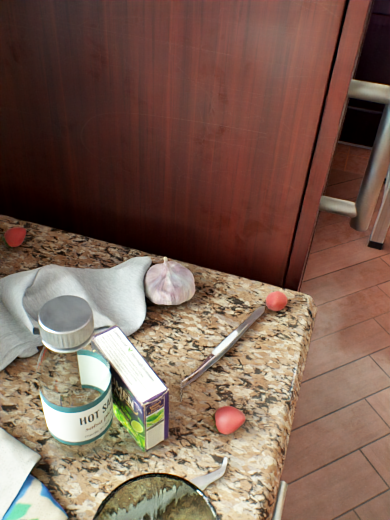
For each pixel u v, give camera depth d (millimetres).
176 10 508
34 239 675
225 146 580
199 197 633
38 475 444
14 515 405
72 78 589
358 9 460
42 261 644
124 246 677
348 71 494
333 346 1755
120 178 653
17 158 687
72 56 572
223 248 670
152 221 680
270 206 609
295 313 602
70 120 624
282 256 648
